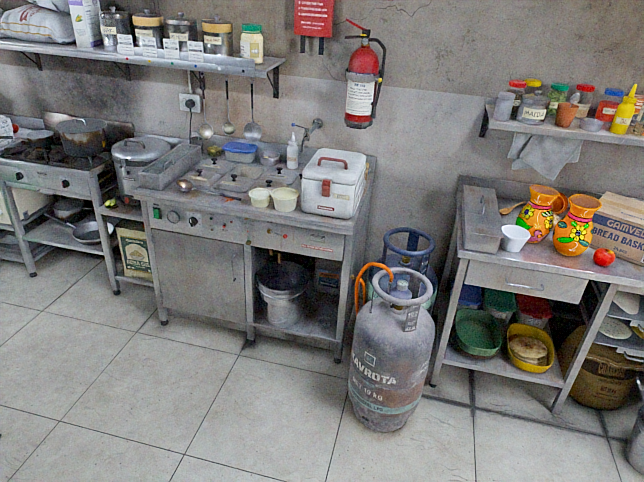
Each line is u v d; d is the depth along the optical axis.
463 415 2.223
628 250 1.901
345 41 2.219
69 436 2.020
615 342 2.007
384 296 1.782
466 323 2.420
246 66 2.082
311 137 2.496
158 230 2.304
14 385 2.235
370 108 2.217
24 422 2.067
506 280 1.931
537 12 1.981
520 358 2.259
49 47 2.270
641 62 1.981
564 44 2.015
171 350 2.482
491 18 2.032
